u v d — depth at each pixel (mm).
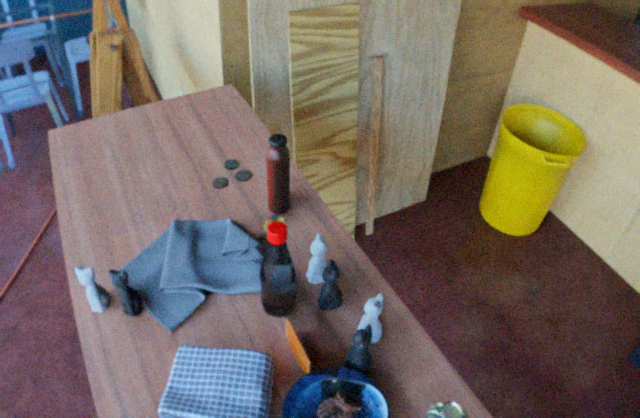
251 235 1067
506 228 2610
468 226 2662
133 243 1024
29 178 2734
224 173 1219
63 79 3668
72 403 1745
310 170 2099
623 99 2130
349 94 1988
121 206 1107
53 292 2137
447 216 2713
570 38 2185
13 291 2114
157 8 2726
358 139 2240
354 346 803
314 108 1939
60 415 1700
